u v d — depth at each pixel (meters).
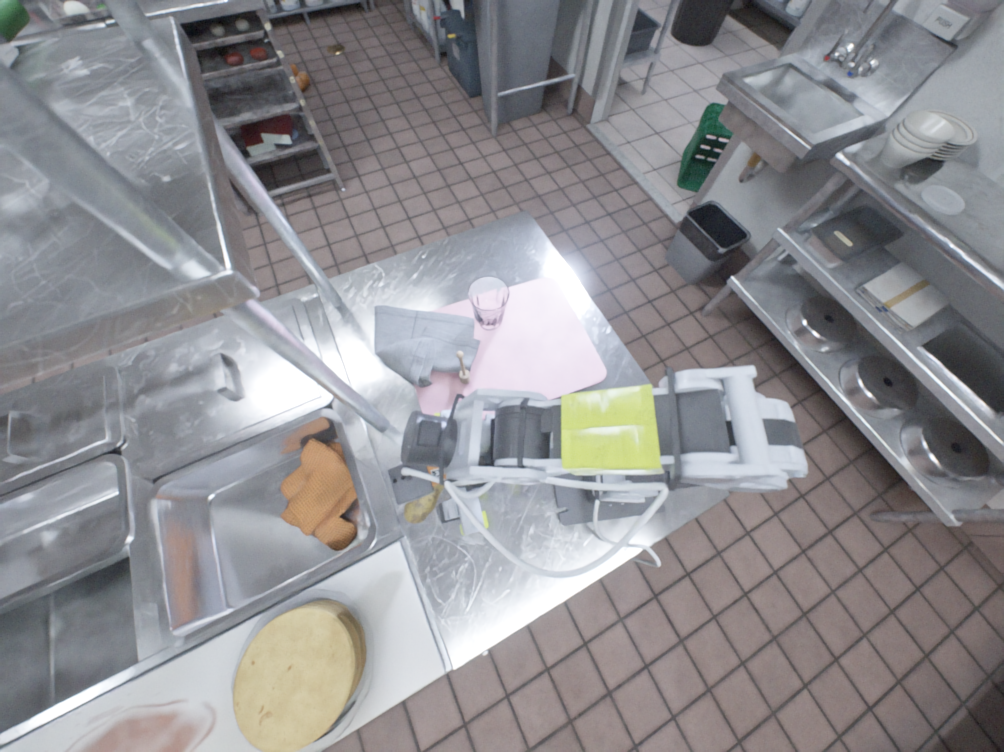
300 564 0.612
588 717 1.155
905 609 1.312
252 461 0.634
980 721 1.181
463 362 0.592
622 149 2.355
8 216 0.227
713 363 1.714
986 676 1.234
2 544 0.605
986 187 0.986
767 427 0.267
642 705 1.172
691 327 1.795
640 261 1.961
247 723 0.415
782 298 1.518
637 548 0.546
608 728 1.145
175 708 0.458
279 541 0.626
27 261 0.213
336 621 0.460
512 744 1.121
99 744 0.440
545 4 1.910
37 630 0.618
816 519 1.435
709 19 2.782
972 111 1.000
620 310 1.822
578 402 0.298
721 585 1.326
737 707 1.178
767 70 1.245
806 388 1.677
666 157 2.339
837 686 1.210
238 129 1.872
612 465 0.265
